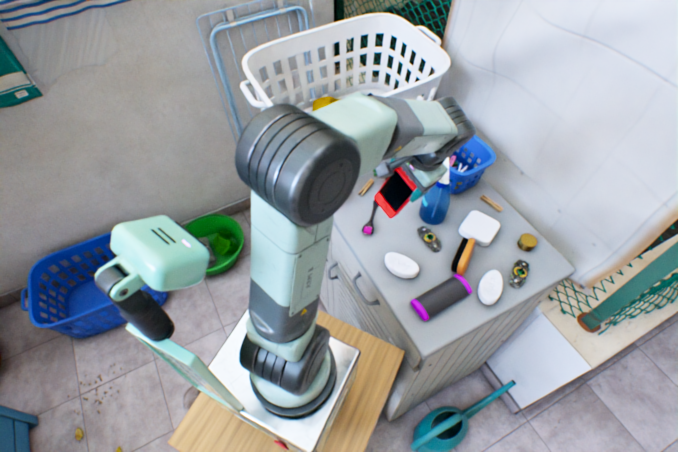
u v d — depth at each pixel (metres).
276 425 0.724
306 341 0.589
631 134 0.874
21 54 1.317
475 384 1.787
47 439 1.691
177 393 1.789
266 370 0.615
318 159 0.356
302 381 0.602
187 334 1.948
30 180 1.643
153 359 1.880
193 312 2.014
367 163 0.447
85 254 2.068
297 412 0.707
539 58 0.999
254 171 0.387
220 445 0.919
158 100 1.653
